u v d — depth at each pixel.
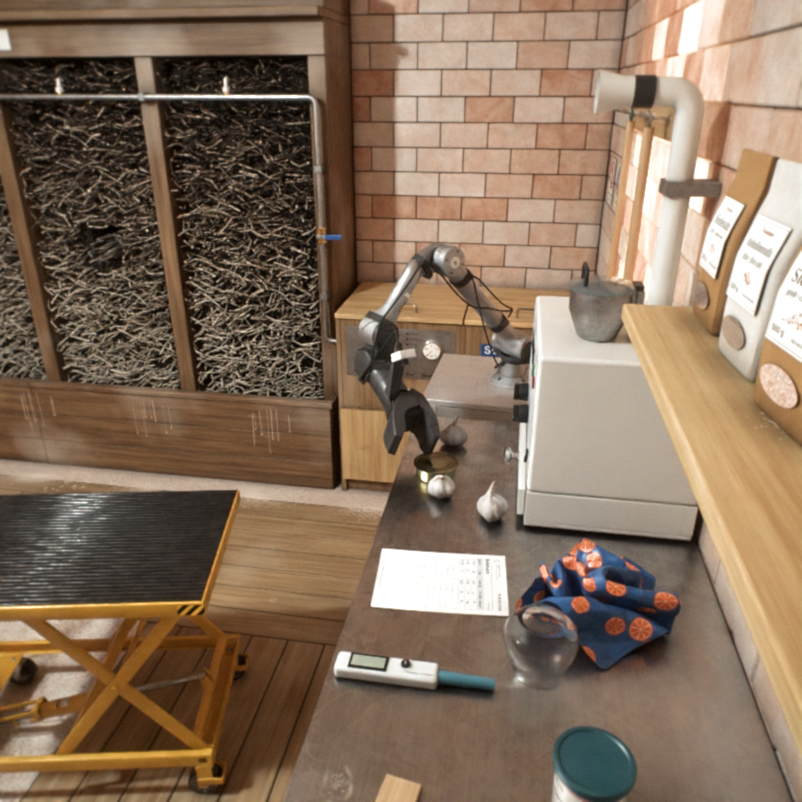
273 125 2.684
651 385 0.710
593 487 1.190
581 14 2.651
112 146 2.821
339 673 0.924
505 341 1.738
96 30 2.585
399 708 0.885
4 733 1.910
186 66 2.641
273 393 3.248
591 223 2.957
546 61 2.736
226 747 1.870
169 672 2.110
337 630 2.275
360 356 1.504
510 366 1.774
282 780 1.780
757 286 0.658
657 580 1.116
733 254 0.762
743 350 0.684
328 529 2.799
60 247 3.125
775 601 0.388
